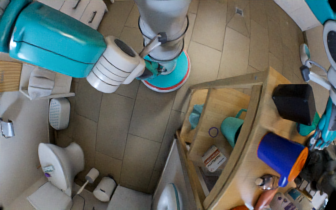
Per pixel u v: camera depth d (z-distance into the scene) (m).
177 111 0.977
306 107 0.086
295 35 0.861
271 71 0.162
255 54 0.922
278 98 0.147
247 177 0.181
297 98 0.100
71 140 1.016
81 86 0.965
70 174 0.692
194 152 0.508
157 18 0.192
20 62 0.416
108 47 0.115
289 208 0.093
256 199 0.190
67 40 0.074
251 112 0.212
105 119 0.989
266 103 0.167
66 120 0.952
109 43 0.115
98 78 0.131
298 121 0.117
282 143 0.121
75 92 0.970
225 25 0.903
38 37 0.052
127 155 1.017
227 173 0.221
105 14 0.901
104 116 0.987
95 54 0.107
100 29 0.916
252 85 0.230
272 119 0.170
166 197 0.423
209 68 0.944
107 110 0.982
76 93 0.971
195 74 0.950
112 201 0.776
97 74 0.128
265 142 0.157
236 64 0.937
